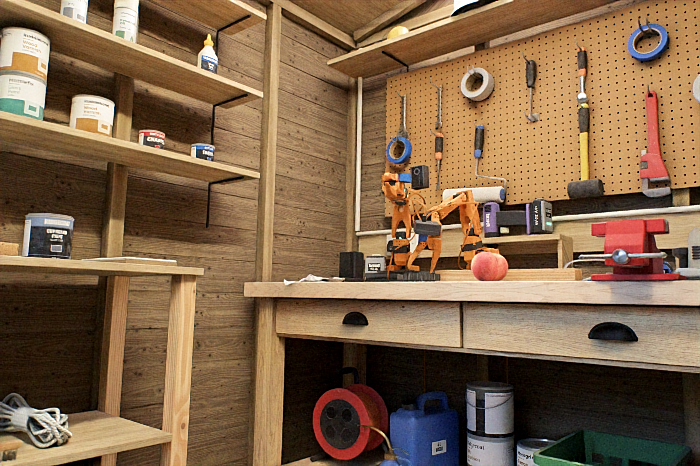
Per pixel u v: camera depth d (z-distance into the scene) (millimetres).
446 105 2222
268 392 1906
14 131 1357
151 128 1815
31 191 1522
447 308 1504
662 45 1694
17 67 1340
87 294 1620
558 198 1888
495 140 2065
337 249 2483
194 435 1865
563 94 1917
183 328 1372
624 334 1196
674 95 1692
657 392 1694
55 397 1535
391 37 2252
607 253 1150
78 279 1604
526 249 1953
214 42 2034
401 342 1589
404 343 1598
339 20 2486
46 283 1536
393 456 1683
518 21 2000
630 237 1132
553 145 1920
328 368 2387
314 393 2312
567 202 1935
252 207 2121
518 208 2049
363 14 2470
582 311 1276
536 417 1922
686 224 1644
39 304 1519
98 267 1204
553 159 1914
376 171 2506
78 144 1464
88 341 1614
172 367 1359
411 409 1807
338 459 2014
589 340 1260
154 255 1793
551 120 1934
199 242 1928
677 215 1661
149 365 1755
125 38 1577
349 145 2570
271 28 2206
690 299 1093
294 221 2288
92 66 1677
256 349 2055
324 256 2414
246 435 2028
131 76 1715
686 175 1648
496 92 2084
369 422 1868
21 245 1494
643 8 1778
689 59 1677
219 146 2021
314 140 2414
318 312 1811
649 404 1704
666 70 1714
